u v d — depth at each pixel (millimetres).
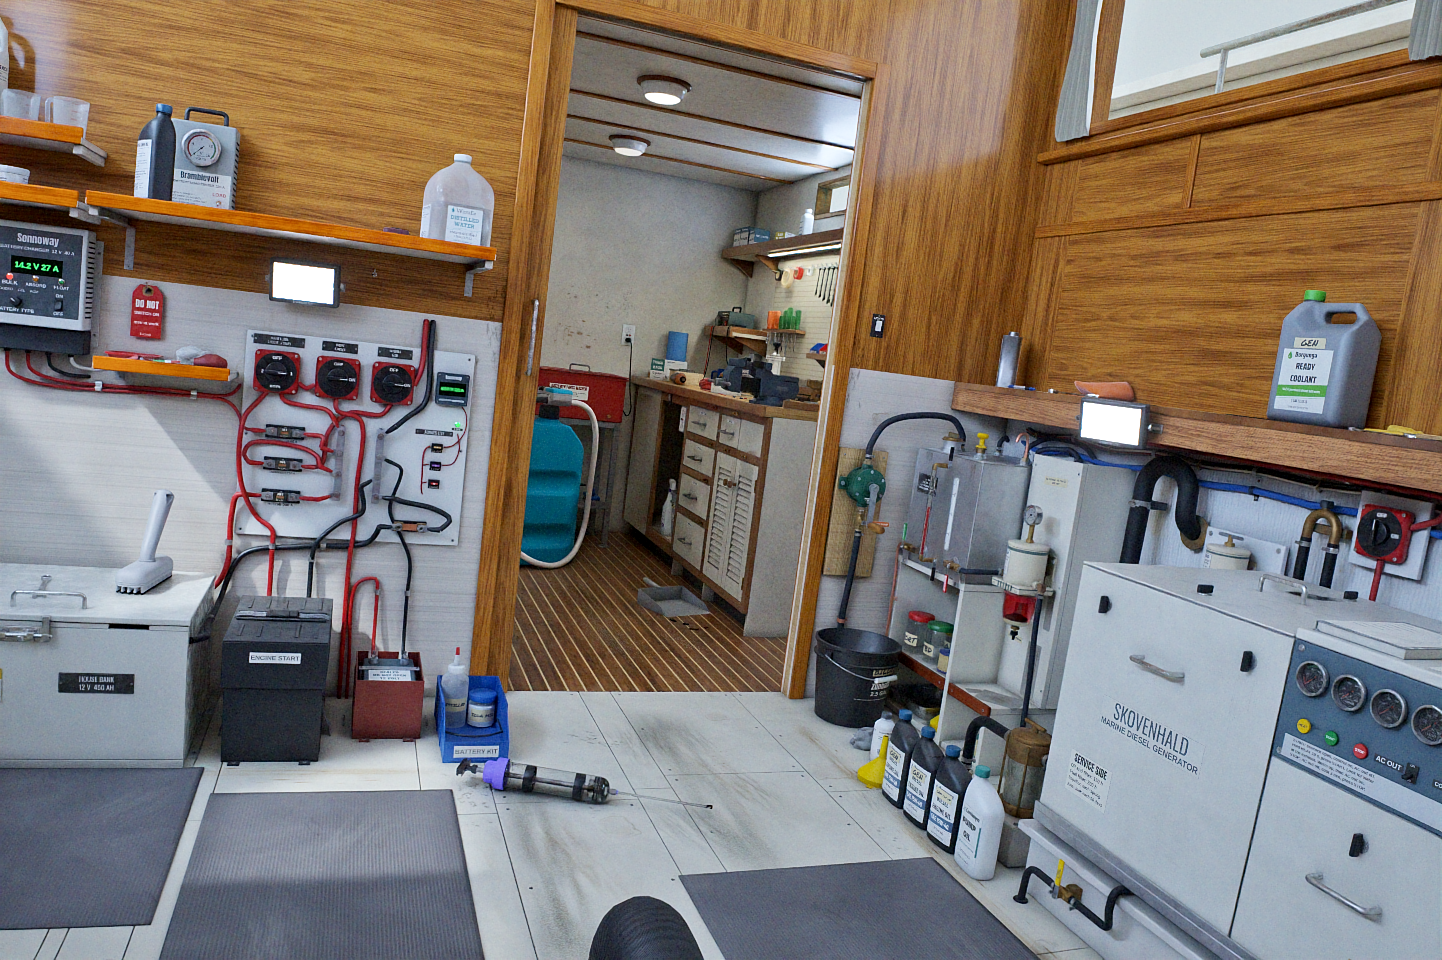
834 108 3639
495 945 1718
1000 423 3329
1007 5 3089
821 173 4884
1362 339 2022
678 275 5588
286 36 2440
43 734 2090
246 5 2399
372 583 2731
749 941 1826
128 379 2447
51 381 2390
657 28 2790
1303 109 2287
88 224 2362
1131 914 1805
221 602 2569
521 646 3411
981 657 2948
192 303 2469
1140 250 2805
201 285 2469
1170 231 2700
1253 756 1602
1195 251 2611
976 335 3243
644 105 3928
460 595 2818
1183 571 2055
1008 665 2934
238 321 2512
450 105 2597
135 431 2472
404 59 2541
